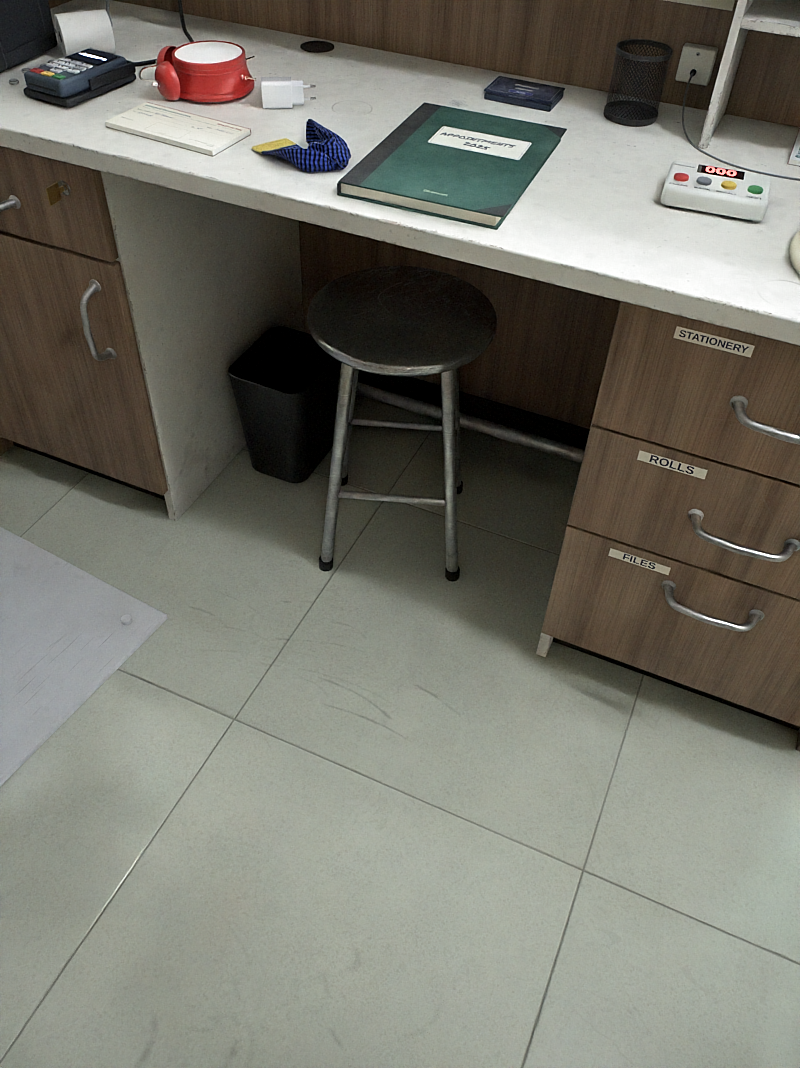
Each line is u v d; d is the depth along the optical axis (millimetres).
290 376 1899
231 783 1377
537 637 1599
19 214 1368
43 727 1421
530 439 1790
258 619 1608
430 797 1372
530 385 1874
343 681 1519
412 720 1468
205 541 1740
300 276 1936
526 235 1076
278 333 1835
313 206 1123
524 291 1734
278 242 1799
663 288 1000
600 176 1203
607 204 1143
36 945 1200
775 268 1038
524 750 1435
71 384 1595
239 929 1223
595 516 1276
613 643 1438
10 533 1720
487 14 1433
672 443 1140
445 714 1479
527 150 1209
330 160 1171
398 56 1520
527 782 1395
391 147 1202
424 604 1645
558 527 1800
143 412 1560
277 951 1204
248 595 1647
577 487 1255
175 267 1502
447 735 1450
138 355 1488
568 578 1383
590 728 1468
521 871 1294
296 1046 1124
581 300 1695
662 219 1118
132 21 1608
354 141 1259
